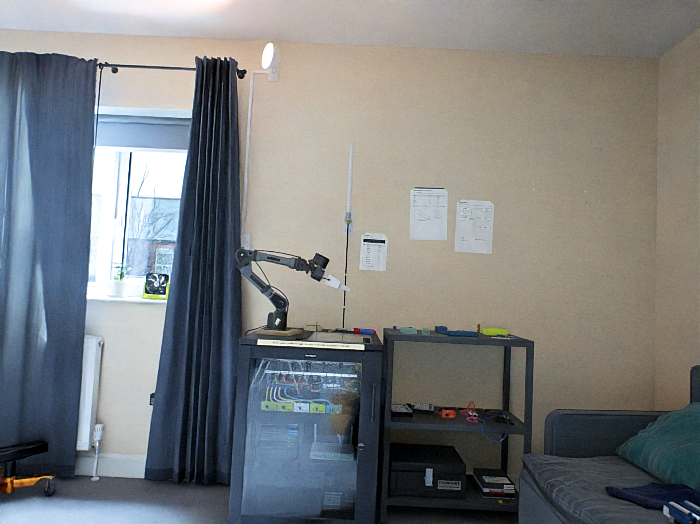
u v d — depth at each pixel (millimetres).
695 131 2331
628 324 2569
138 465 2526
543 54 2654
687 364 2309
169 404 2453
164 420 2438
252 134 2637
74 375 2454
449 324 2574
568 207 2606
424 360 2564
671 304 2445
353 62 2657
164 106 2648
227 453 2422
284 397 1990
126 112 2729
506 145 2626
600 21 2328
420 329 2573
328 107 2643
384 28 2484
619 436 2051
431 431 2543
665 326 2483
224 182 2495
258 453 2054
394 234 2602
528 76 2647
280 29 2543
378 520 2187
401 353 2566
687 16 2254
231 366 2432
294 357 1902
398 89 2647
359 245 2600
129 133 2760
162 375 2438
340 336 2127
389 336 2204
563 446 2050
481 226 2601
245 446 1895
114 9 2429
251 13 2405
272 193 2618
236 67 2504
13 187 2480
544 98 2640
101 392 2563
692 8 2191
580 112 2635
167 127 2761
